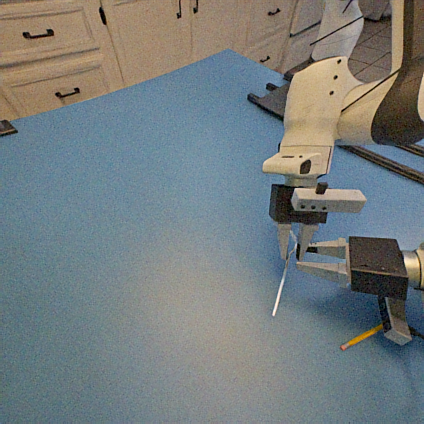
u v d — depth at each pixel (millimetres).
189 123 938
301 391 462
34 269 581
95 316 522
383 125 395
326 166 449
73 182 739
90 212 676
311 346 502
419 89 369
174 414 439
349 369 485
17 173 751
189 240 631
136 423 434
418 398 472
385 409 459
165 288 556
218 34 1891
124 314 524
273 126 939
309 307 543
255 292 557
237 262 598
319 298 556
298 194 372
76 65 1396
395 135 396
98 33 1405
